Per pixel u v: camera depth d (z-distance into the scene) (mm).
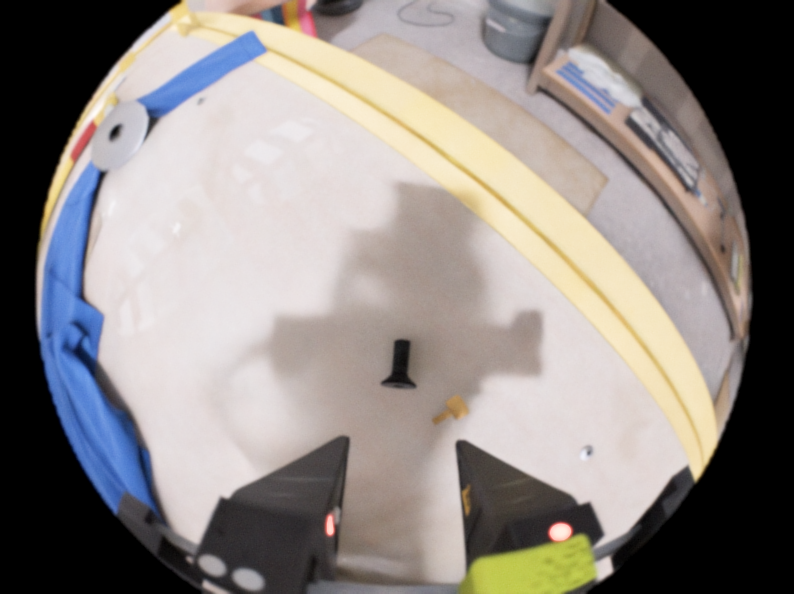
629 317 208
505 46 1130
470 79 1184
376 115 245
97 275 222
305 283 218
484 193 229
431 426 197
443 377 204
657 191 1079
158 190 238
